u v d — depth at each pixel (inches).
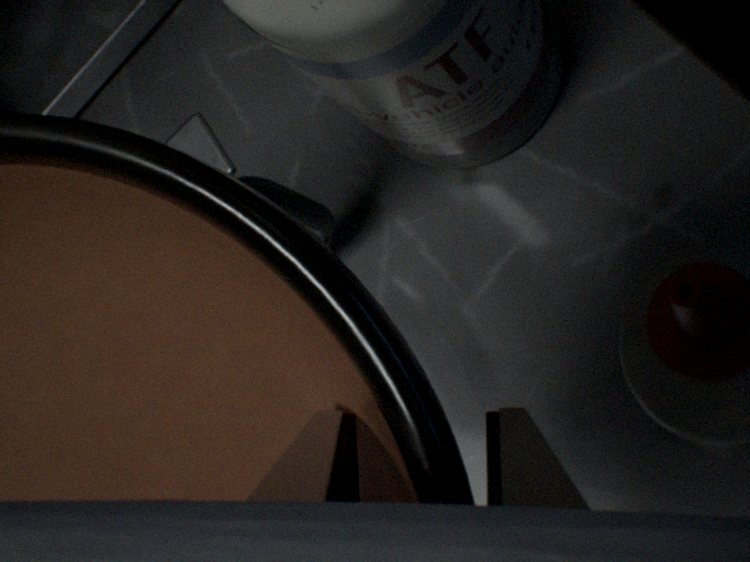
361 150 24.54
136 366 10.55
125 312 10.42
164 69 25.97
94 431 10.79
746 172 22.52
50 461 10.92
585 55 23.68
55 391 10.80
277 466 8.82
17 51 26.85
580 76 23.64
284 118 25.08
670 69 23.21
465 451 23.04
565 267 23.12
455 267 23.66
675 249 22.64
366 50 18.49
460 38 19.42
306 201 21.76
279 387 10.06
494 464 8.77
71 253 10.28
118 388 10.65
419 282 23.80
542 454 8.78
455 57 19.72
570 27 23.85
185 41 25.95
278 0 17.71
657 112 23.14
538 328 23.06
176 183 8.81
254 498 8.45
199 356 10.32
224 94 25.51
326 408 9.82
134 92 26.06
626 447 22.28
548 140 23.60
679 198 22.77
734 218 22.45
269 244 8.67
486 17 19.69
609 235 23.00
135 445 10.72
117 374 10.62
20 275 10.48
